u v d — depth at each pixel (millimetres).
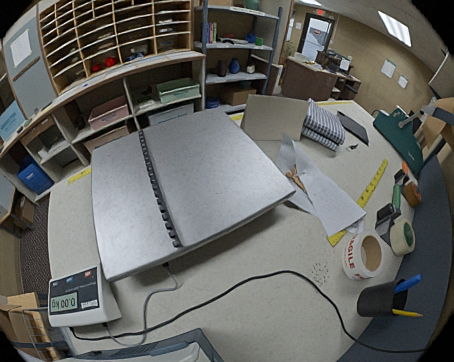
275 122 396
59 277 170
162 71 1517
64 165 1337
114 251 192
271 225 294
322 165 393
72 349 224
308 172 363
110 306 164
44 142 934
